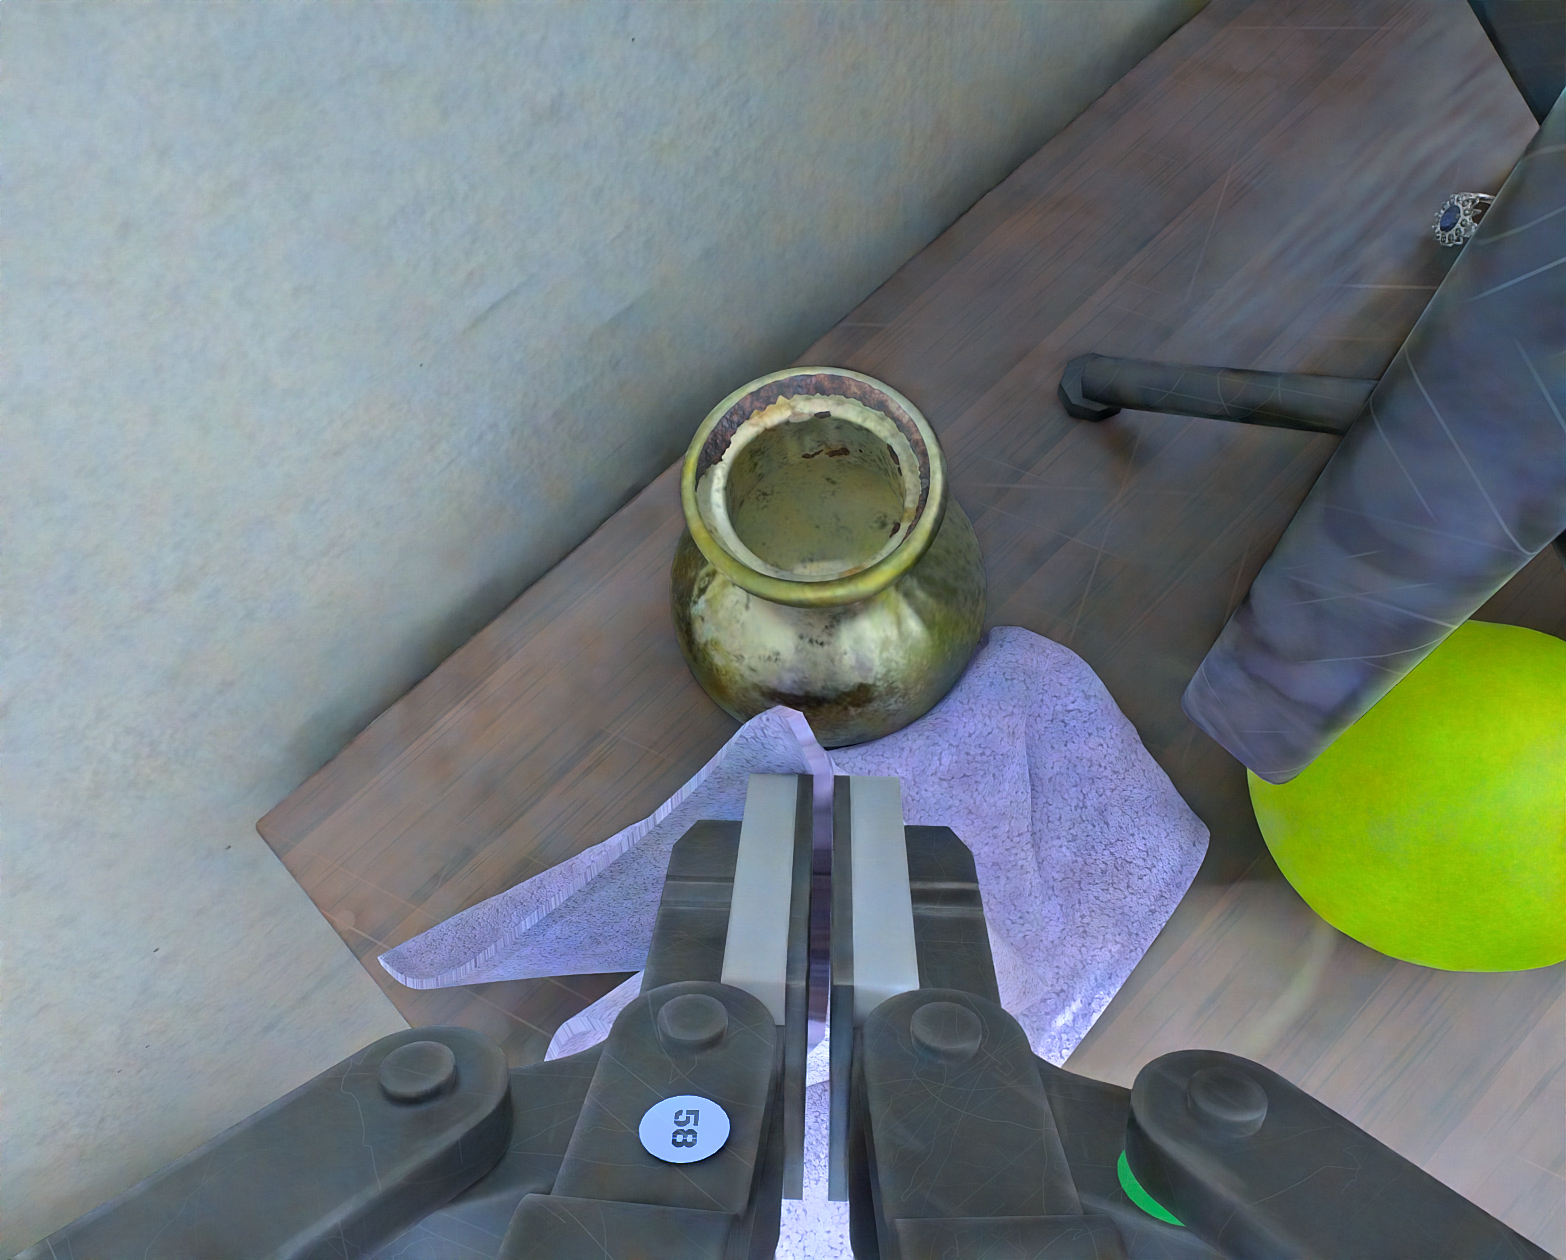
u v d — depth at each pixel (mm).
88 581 229
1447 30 361
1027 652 266
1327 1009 263
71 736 253
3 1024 303
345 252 220
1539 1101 253
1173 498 311
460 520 299
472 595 325
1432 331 122
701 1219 69
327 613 286
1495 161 342
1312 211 341
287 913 369
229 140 190
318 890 291
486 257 246
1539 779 210
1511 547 134
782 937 103
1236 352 326
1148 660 296
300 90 193
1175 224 343
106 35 167
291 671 291
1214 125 355
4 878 267
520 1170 85
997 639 275
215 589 254
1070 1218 70
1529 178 103
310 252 215
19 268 180
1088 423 321
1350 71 358
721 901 115
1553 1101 253
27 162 171
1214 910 273
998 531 312
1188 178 349
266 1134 81
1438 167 343
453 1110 83
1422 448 133
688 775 294
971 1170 79
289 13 183
